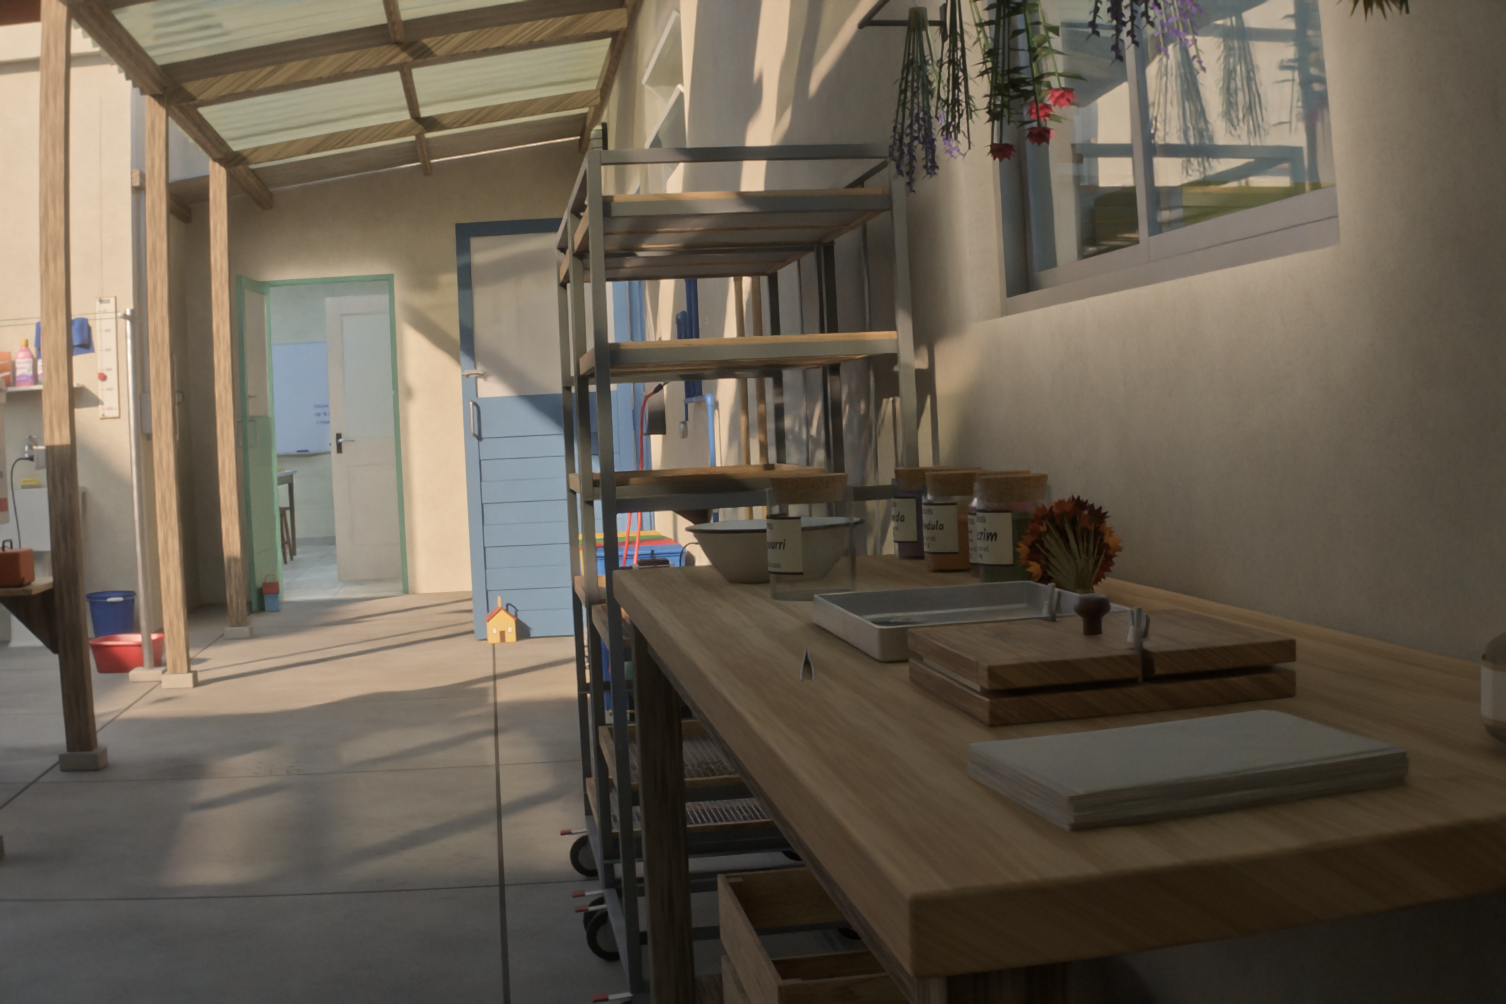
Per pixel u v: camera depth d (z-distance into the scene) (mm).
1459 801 806
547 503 8759
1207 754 891
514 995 3137
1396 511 1368
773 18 4191
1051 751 931
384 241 11479
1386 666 1243
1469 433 1244
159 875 4066
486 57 8594
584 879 3985
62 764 5428
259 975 3265
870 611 1735
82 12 5730
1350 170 1407
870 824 866
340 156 10569
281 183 11198
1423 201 1287
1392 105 1321
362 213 11455
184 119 7938
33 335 9411
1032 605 1737
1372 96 1354
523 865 4135
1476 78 1186
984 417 2590
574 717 6297
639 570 2486
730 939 2235
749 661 1490
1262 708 1114
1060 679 1122
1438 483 1296
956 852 798
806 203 2781
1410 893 765
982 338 2577
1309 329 1512
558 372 8744
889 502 3248
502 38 7508
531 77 9326
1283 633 1465
